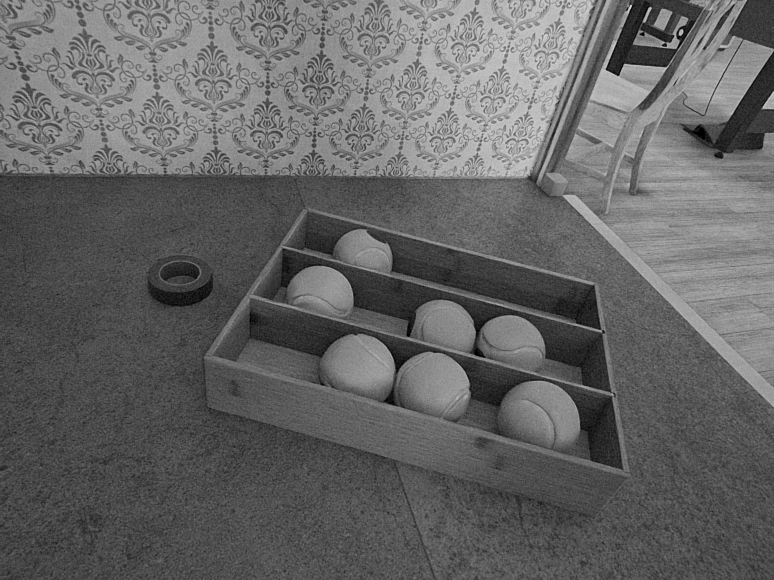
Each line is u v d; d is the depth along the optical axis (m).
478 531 0.417
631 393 0.562
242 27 0.631
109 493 0.390
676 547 0.436
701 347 0.641
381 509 0.417
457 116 0.794
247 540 0.382
